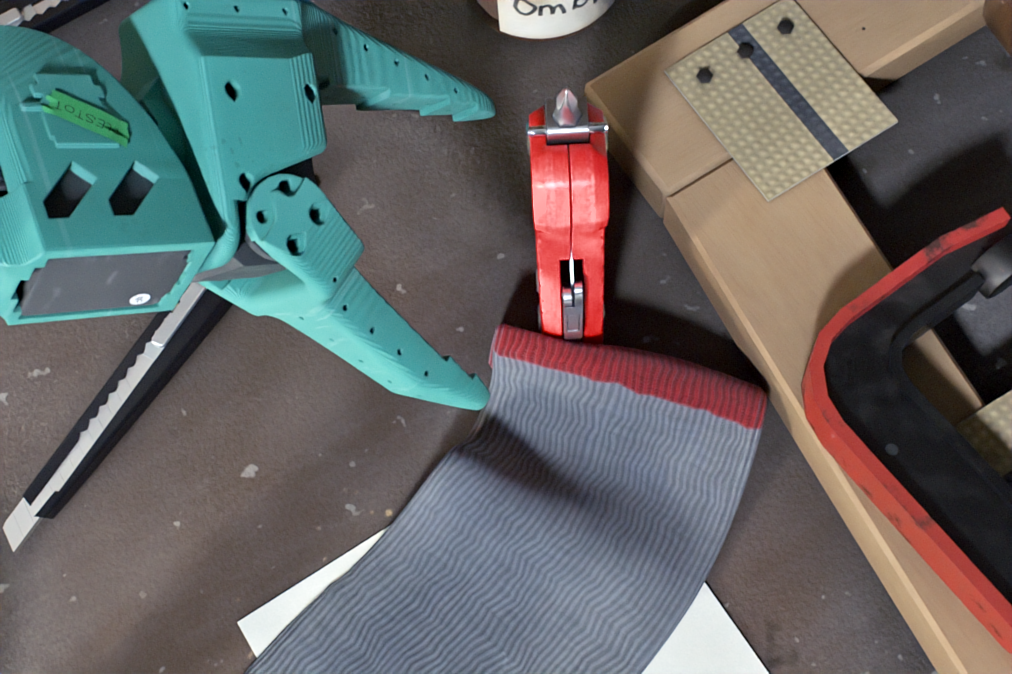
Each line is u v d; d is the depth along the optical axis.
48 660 0.436
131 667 0.434
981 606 0.394
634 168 0.471
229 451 0.456
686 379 0.435
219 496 0.451
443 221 0.482
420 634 0.429
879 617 0.428
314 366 0.465
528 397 0.449
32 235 0.292
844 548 0.435
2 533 0.451
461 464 0.426
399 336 0.362
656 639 0.424
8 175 0.298
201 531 0.448
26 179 0.297
